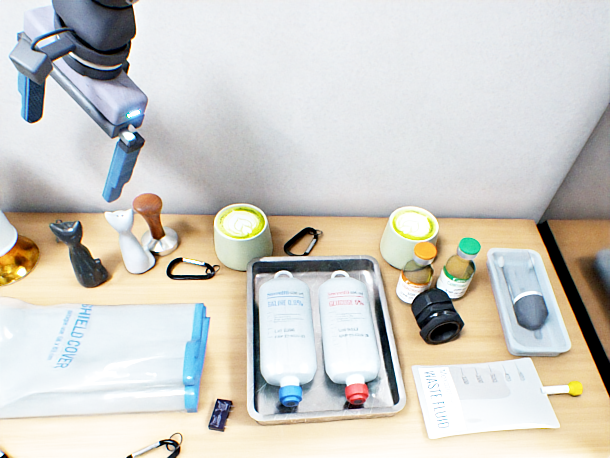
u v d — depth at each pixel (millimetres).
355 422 629
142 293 714
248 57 608
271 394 636
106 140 692
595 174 728
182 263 753
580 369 709
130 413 608
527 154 770
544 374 698
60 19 451
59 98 635
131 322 684
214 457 586
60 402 608
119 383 630
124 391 624
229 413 620
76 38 450
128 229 670
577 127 734
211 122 681
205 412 618
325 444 609
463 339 720
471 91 671
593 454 635
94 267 690
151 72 615
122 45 467
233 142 711
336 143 726
